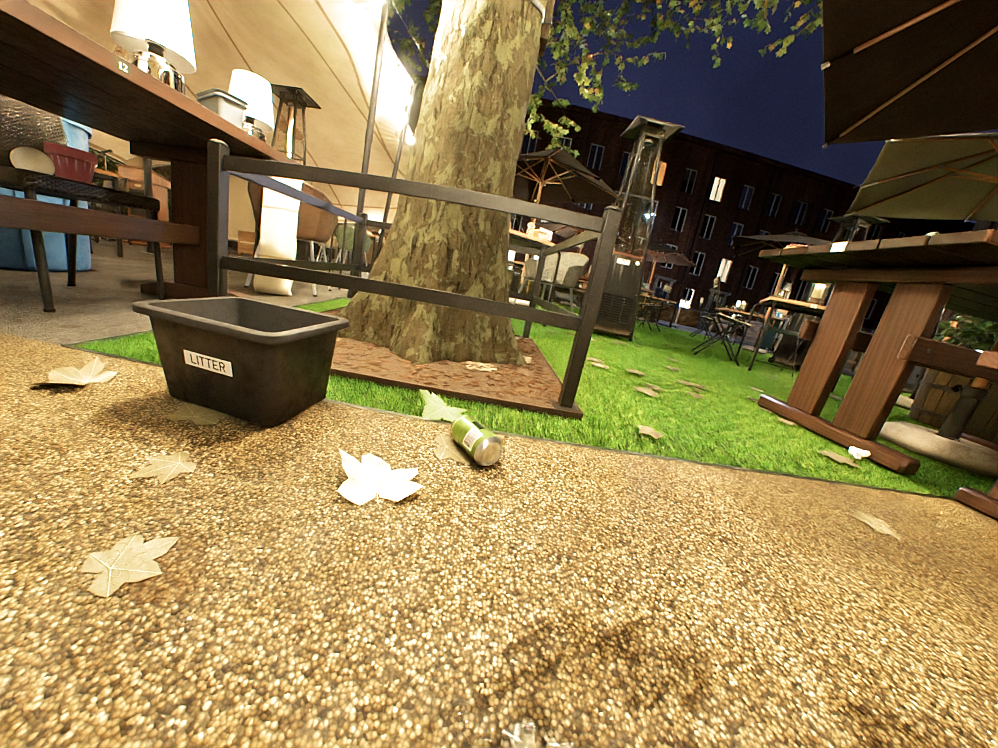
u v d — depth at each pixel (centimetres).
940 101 158.8
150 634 24.7
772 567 46.3
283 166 82.6
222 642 25.6
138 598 27.1
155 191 429.7
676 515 56.5
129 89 76.7
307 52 316.0
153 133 113.8
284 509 41.9
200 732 19.9
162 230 120.9
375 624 30.2
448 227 116.2
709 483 69.9
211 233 86.1
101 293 131.4
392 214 676.1
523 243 289.5
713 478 72.5
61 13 312.7
